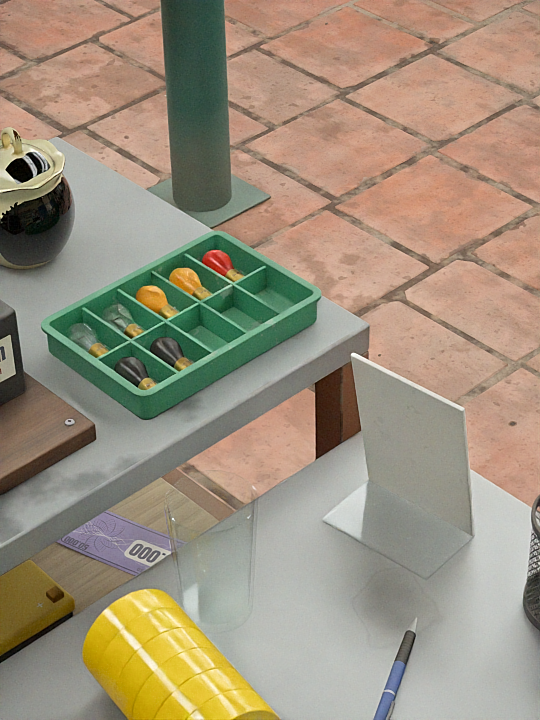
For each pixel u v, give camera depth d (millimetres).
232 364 1479
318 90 3572
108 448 1412
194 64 3027
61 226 1584
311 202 3245
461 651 1353
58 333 1480
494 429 2728
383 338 2915
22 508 1358
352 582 1414
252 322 1534
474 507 1480
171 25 2996
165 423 1435
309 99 3544
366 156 3366
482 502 1485
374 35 3752
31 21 3833
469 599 1396
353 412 1582
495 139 3407
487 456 2678
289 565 1430
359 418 1593
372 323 2948
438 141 3410
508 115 3478
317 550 1443
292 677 1336
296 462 2675
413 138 3415
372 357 2876
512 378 2826
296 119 3481
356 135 3428
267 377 1480
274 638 1368
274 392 1482
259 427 2741
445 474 1414
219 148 3147
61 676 1341
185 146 3134
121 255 1626
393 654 1352
